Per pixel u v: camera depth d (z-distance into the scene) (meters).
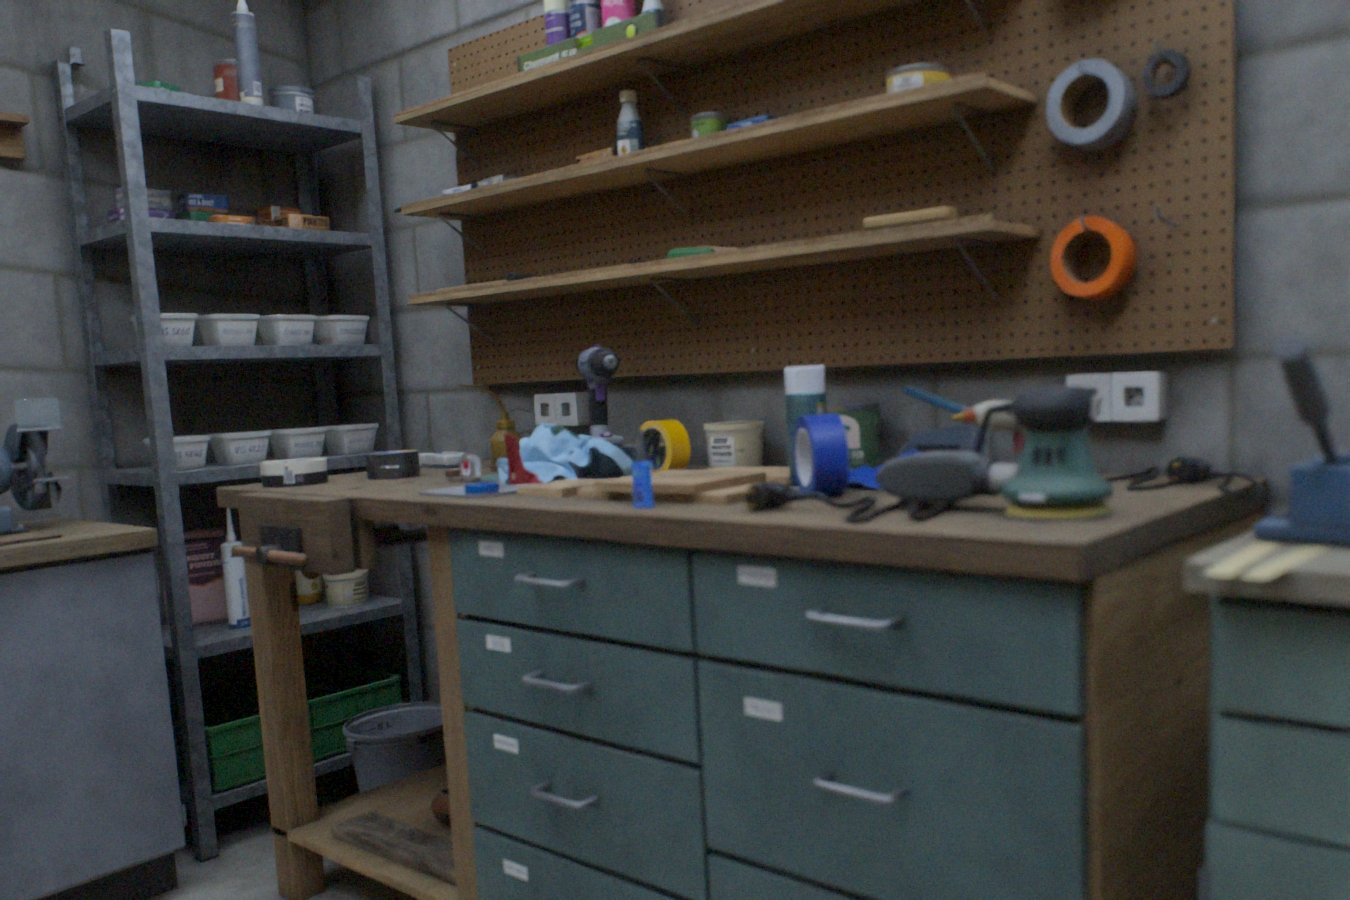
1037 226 1.729
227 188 2.892
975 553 1.172
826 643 1.339
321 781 3.070
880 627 1.240
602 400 2.198
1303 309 1.545
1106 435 1.745
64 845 2.203
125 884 2.357
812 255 1.846
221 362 2.810
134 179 2.399
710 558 1.443
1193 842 1.401
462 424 2.797
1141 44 1.596
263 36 2.949
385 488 2.059
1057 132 1.625
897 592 1.265
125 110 2.380
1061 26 1.667
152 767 2.325
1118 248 1.593
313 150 2.983
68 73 2.589
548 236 2.444
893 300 1.909
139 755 2.304
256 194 2.951
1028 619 1.166
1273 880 1.104
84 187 2.635
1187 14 1.552
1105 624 1.157
